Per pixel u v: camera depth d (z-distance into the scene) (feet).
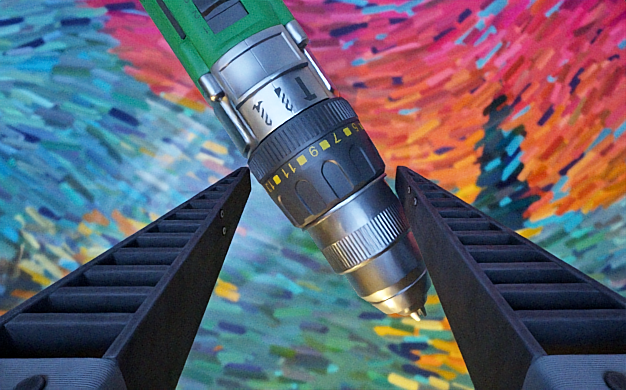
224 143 1.223
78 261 1.174
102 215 1.188
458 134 1.256
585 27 1.306
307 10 1.271
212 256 0.377
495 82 1.277
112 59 1.230
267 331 1.180
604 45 1.304
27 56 1.220
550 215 1.247
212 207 0.429
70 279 0.275
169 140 1.216
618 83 1.294
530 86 1.281
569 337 0.235
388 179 1.235
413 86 1.264
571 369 0.192
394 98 1.258
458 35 1.285
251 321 1.181
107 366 0.198
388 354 1.189
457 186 1.242
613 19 1.313
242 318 1.180
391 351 1.190
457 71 1.274
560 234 1.243
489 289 0.259
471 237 0.343
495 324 0.244
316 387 1.172
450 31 1.285
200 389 1.158
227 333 1.175
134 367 0.219
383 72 1.263
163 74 1.233
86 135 1.207
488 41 1.288
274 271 1.196
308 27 1.266
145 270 0.288
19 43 1.222
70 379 0.188
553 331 0.233
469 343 0.288
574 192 1.256
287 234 1.207
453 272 0.323
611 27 1.310
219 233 0.403
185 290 0.302
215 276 0.387
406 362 1.189
